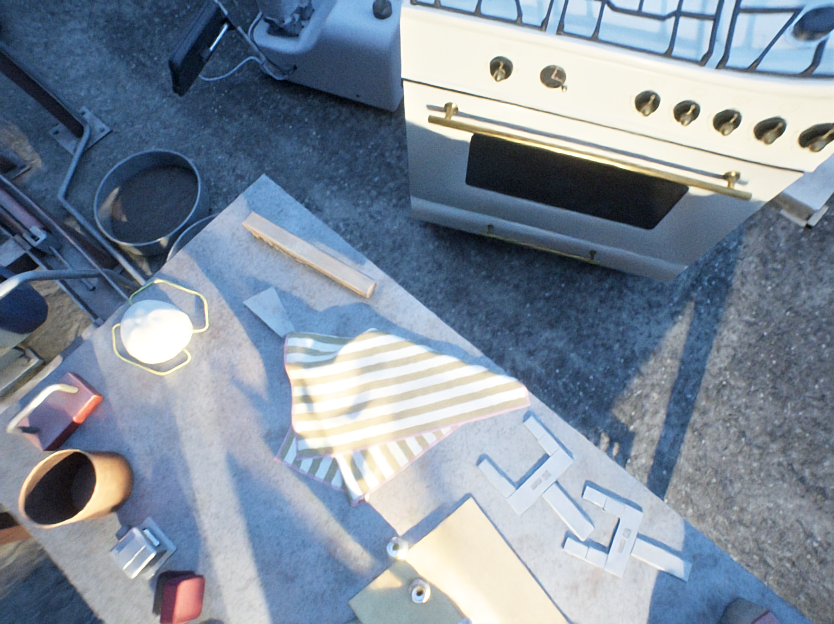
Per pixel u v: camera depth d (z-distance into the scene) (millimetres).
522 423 778
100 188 1759
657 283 1702
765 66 877
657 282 1703
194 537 732
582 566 711
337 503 745
